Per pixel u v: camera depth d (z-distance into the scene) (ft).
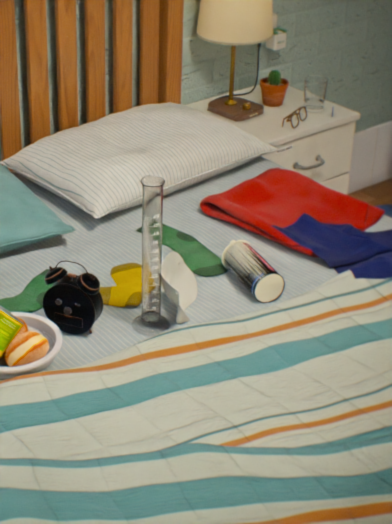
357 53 11.915
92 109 9.726
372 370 6.247
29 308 7.055
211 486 5.290
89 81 9.578
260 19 9.693
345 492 5.225
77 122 9.683
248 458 5.446
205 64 10.604
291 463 5.406
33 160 8.713
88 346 6.695
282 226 8.010
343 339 6.549
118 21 9.501
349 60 11.881
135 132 8.949
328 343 6.505
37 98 9.310
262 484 5.296
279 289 7.120
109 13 9.649
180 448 5.496
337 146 10.346
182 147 8.662
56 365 6.511
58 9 9.071
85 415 5.903
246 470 5.373
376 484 5.283
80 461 5.449
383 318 6.760
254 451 5.494
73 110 9.600
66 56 9.315
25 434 5.759
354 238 7.817
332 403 5.965
